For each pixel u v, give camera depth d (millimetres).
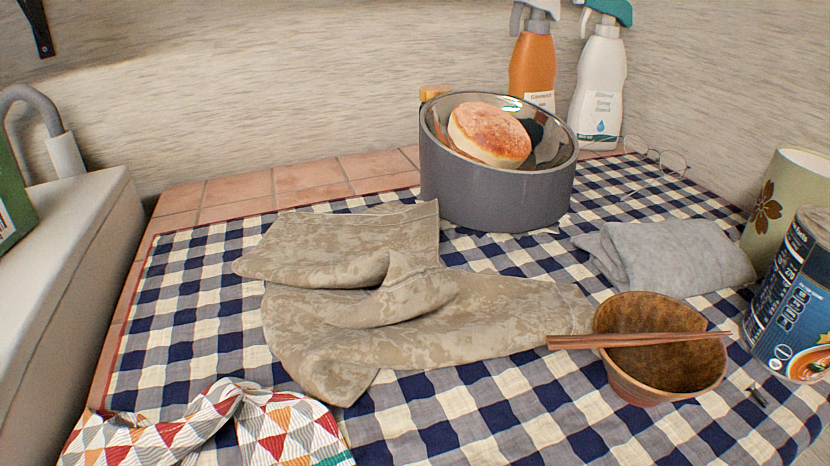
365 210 464
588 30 643
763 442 195
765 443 194
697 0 455
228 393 212
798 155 332
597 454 211
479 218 405
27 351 205
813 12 313
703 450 201
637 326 268
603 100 581
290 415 239
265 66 517
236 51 493
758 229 339
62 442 214
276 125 565
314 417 235
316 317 297
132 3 413
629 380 206
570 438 222
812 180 274
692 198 484
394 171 562
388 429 235
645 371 250
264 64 515
